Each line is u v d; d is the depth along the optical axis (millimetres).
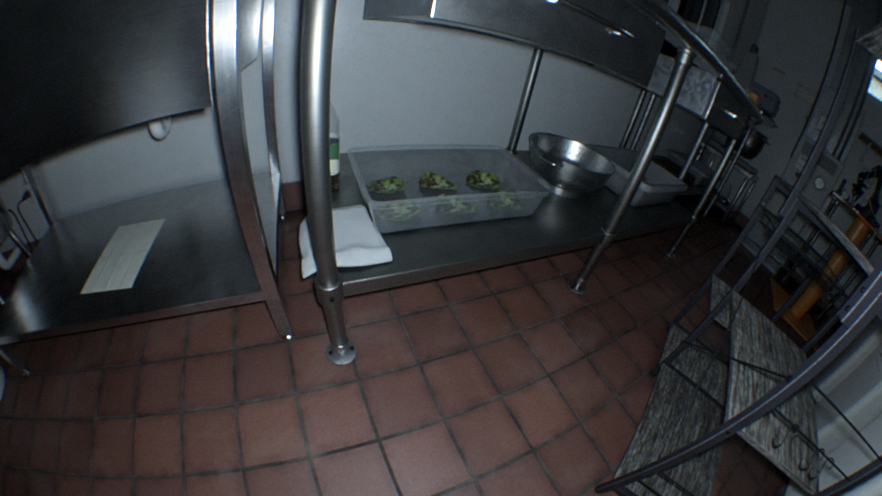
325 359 700
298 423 561
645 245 1452
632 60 451
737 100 771
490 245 741
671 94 607
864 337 480
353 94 940
